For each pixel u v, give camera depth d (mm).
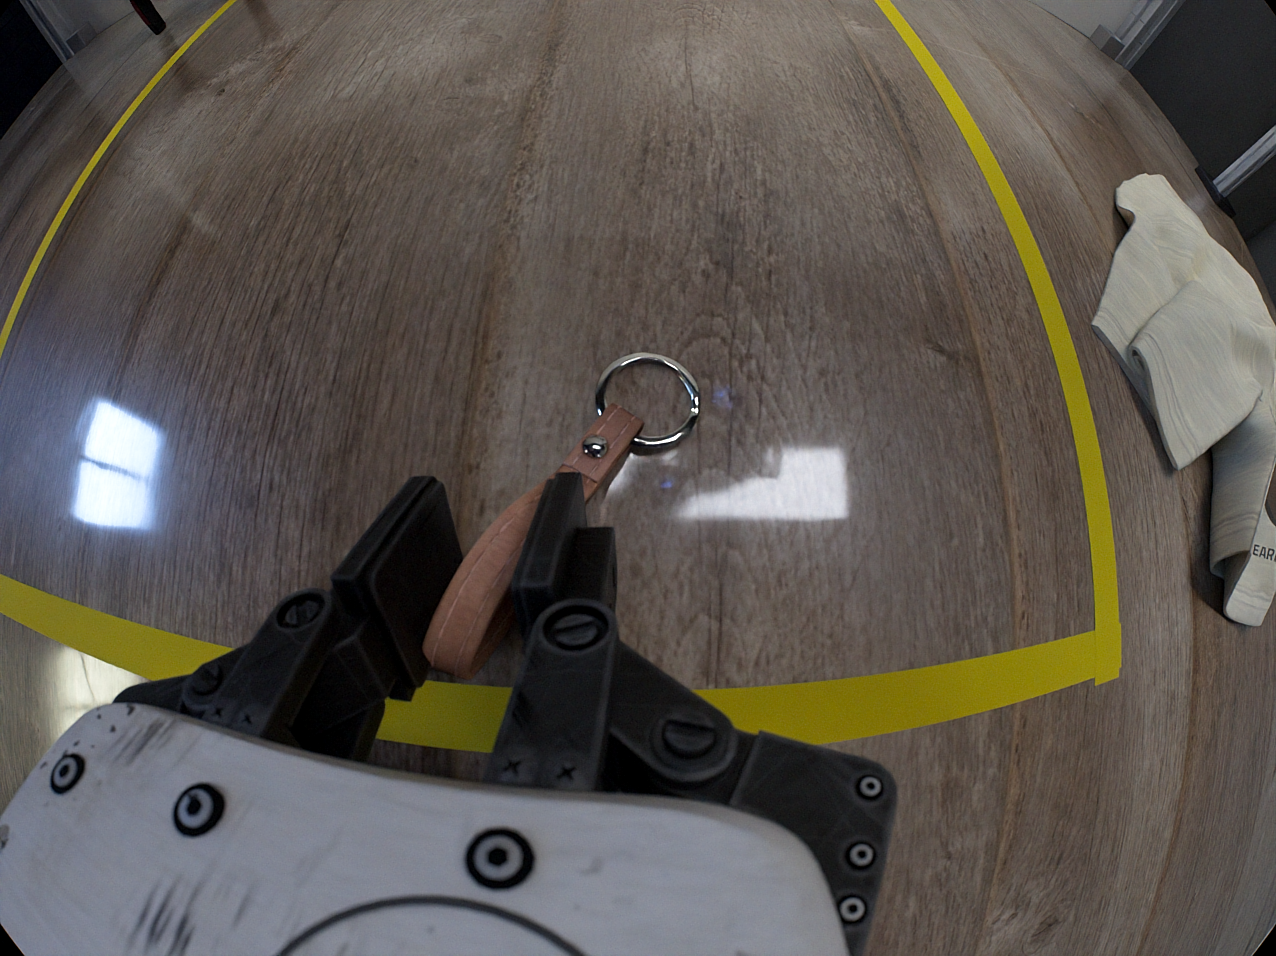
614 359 146
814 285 158
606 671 59
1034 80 247
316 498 129
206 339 139
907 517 139
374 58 186
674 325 150
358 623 74
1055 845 111
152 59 206
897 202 175
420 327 145
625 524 133
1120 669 130
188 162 164
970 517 141
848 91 197
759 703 123
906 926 104
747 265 158
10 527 109
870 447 144
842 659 128
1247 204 564
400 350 142
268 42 197
